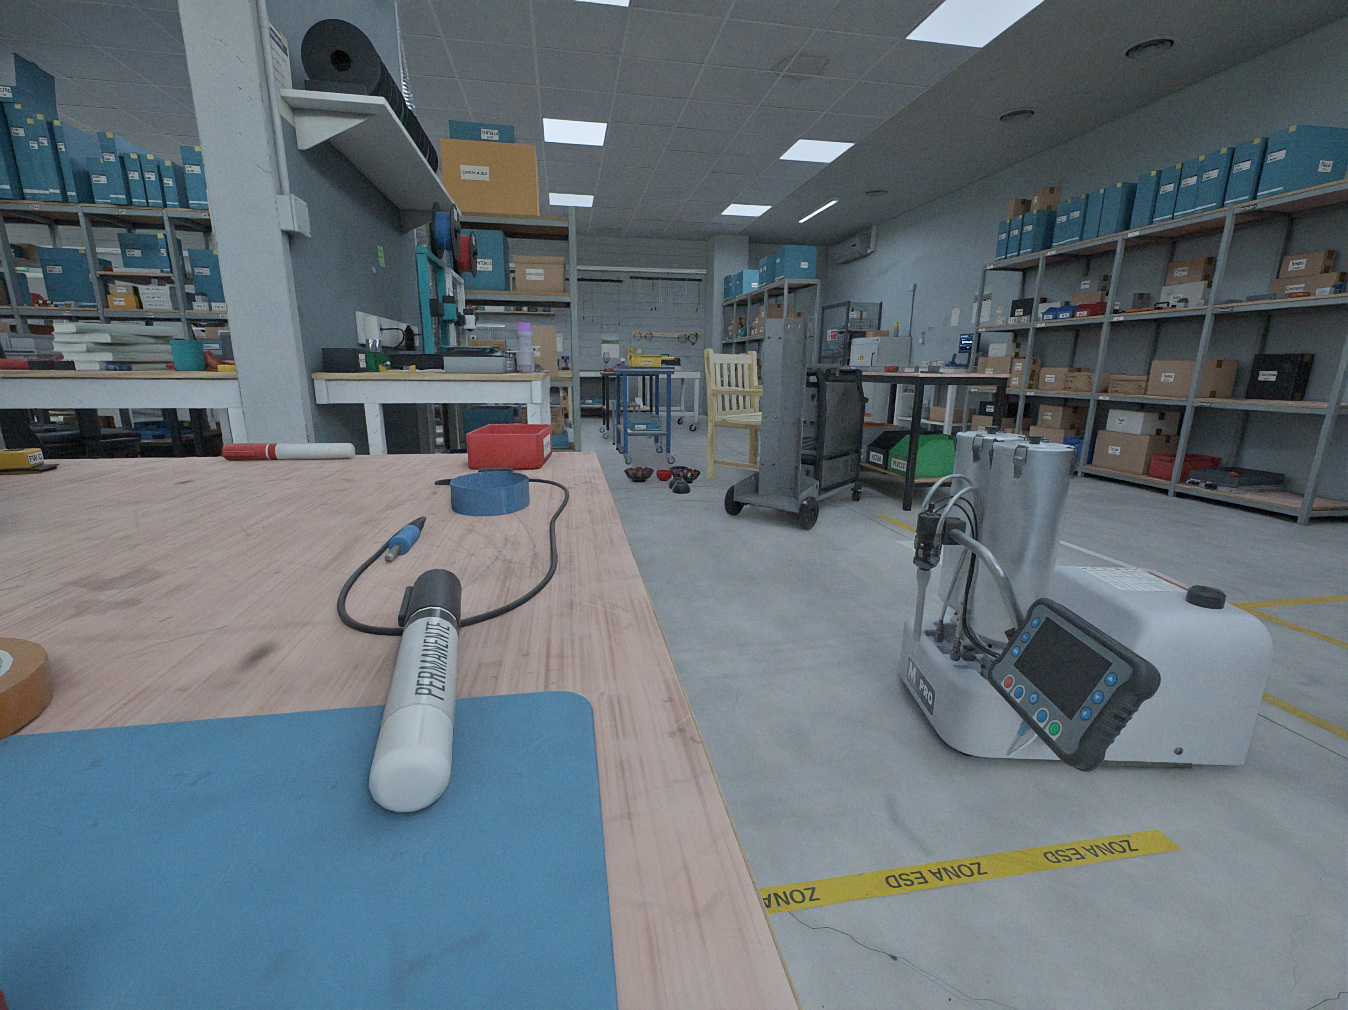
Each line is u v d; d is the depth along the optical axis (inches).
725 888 4.63
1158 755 52.32
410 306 112.78
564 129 216.86
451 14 146.63
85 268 173.22
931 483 147.86
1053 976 34.97
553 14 146.29
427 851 4.86
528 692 7.36
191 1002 3.69
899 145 229.41
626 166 257.52
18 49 165.27
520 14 146.32
